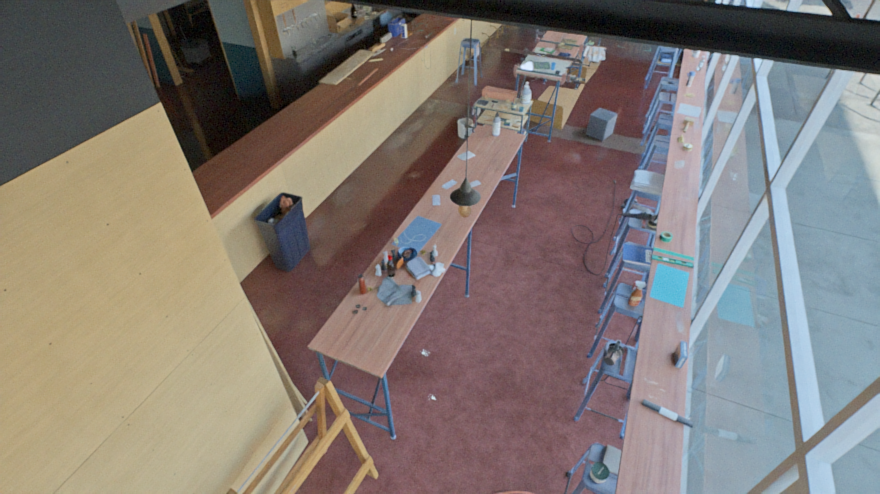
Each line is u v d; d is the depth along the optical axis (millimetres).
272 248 5298
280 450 3056
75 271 1804
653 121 7620
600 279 5401
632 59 10125
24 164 1558
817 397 1793
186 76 9616
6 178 1522
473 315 5027
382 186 6762
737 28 631
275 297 5231
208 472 2883
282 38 7756
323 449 3110
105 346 2007
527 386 4405
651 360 3370
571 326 4913
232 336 2750
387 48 7764
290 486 2892
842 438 1517
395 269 4057
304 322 4973
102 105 1736
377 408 3793
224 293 2591
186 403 2548
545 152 7405
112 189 1851
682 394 3174
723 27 637
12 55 1451
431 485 3765
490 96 7215
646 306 3736
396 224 6140
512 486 3756
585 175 6934
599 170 7027
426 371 4530
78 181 1726
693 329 3716
